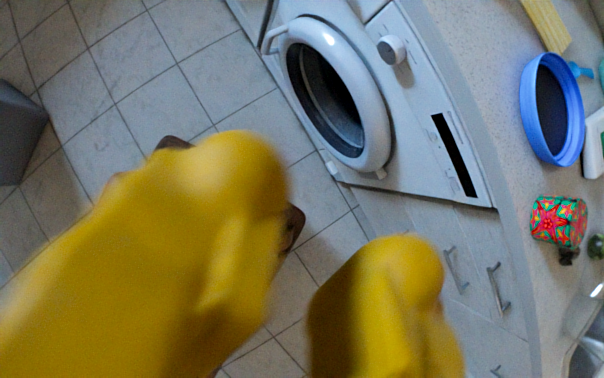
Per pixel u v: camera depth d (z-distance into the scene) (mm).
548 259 389
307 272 1238
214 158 54
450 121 422
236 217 52
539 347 420
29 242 935
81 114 969
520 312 515
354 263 76
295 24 612
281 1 670
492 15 326
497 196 375
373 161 681
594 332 686
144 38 1007
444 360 55
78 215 994
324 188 1228
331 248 1255
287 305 1228
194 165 55
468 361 983
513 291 511
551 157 327
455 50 311
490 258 542
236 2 956
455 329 943
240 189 53
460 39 313
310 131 1139
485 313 673
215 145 56
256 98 1137
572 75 341
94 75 969
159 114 1052
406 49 412
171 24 1029
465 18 314
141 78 1021
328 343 69
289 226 900
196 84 1077
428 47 339
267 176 56
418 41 384
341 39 541
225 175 53
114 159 1020
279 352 1236
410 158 608
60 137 952
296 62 800
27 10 835
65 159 965
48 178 948
